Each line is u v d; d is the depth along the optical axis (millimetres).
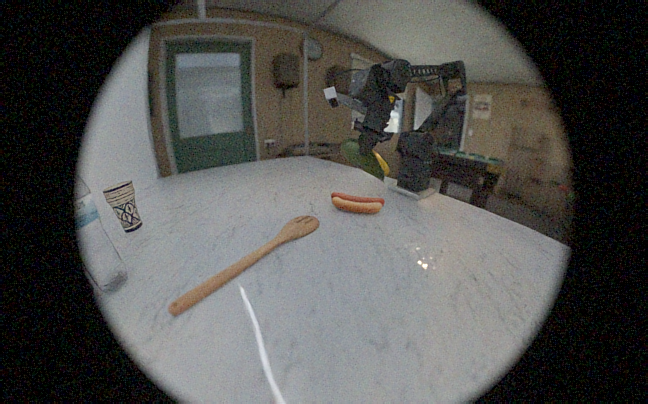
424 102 3007
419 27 1245
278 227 321
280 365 105
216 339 117
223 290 175
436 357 100
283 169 835
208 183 626
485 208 2078
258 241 276
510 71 1374
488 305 134
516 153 2024
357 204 362
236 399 71
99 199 282
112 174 360
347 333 136
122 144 423
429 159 450
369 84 284
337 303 169
